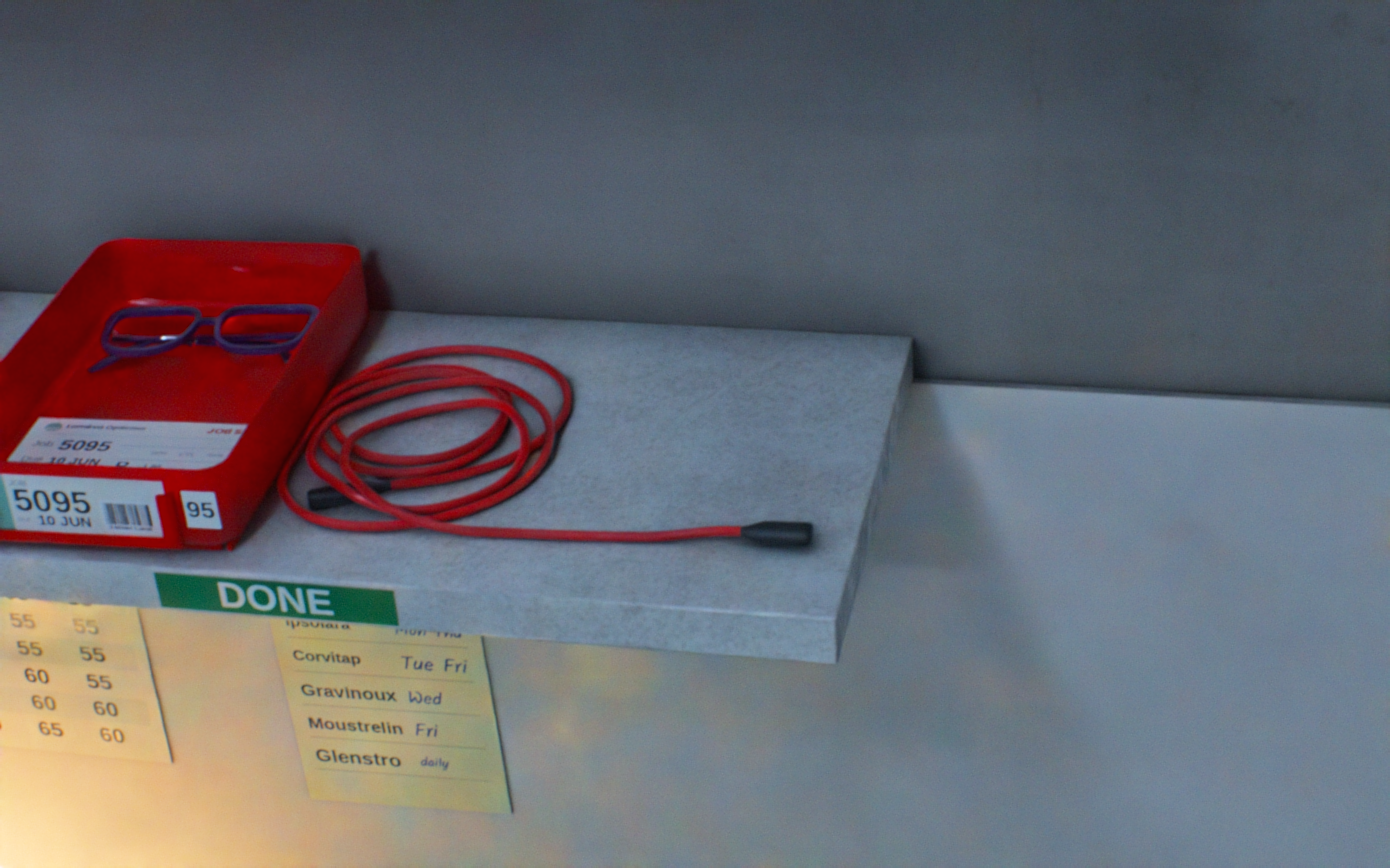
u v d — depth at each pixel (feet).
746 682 4.904
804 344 4.392
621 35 4.198
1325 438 4.301
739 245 4.377
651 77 4.229
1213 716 4.693
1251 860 4.871
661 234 4.400
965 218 4.247
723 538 3.866
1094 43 4.016
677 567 3.804
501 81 4.299
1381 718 4.609
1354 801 4.732
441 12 4.249
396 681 5.102
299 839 5.441
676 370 4.341
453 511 3.956
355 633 5.053
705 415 4.199
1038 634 4.677
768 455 4.073
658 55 4.203
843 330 4.427
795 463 4.046
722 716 4.967
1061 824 4.928
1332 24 3.909
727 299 4.445
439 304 4.591
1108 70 4.037
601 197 4.385
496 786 5.207
